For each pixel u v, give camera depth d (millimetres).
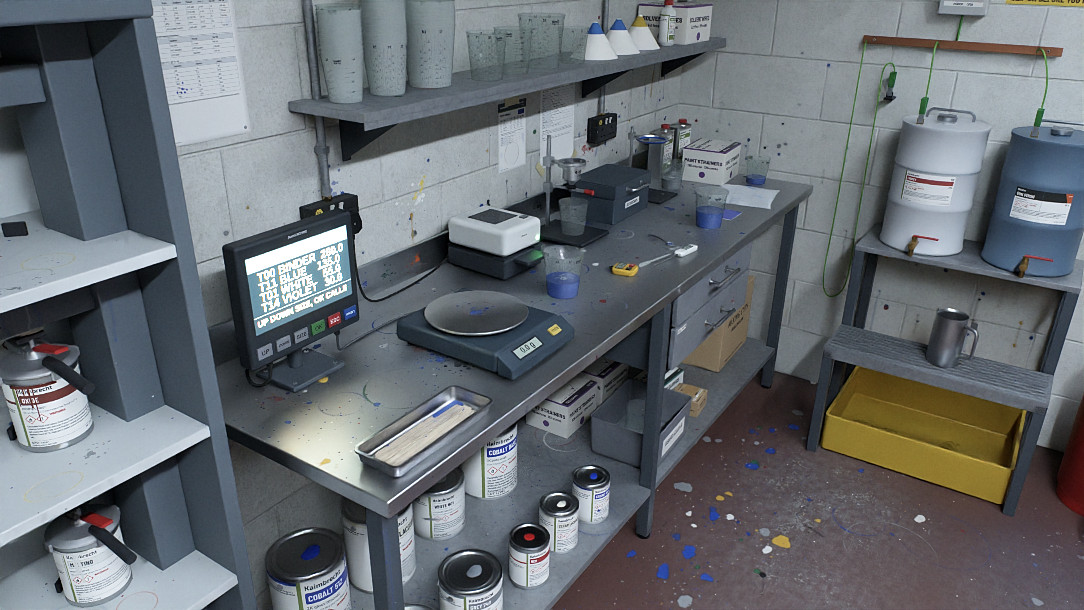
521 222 2189
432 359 1765
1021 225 2610
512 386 1661
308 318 1634
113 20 1094
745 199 2924
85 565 1352
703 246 2458
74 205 1187
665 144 3133
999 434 3125
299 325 1618
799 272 3392
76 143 1161
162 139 1142
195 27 1522
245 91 1647
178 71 1515
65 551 1335
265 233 1522
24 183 1322
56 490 1170
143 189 1197
